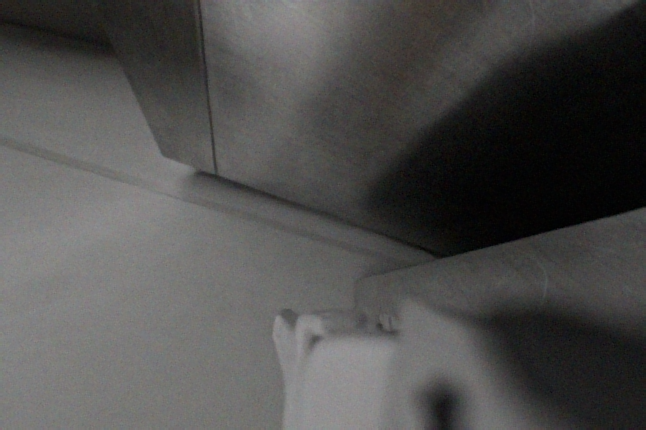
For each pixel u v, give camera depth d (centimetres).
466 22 15.3
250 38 18.4
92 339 17.5
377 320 21.5
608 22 14.2
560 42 15.5
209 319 22.3
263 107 24.2
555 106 19.3
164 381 17.3
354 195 36.9
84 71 58.6
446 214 37.6
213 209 36.1
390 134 24.7
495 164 26.2
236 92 23.1
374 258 45.0
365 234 51.9
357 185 34.3
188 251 27.7
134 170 35.6
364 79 19.9
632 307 8.2
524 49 16.1
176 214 31.8
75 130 37.3
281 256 34.0
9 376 14.4
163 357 18.4
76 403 14.6
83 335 17.4
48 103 40.3
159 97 25.3
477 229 40.4
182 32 18.8
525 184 28.3
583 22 14.4
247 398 18.6
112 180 31.8
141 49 20.7
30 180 26.3
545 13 14.3
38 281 18.9
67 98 44.3
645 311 7.9
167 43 19.8
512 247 13.4
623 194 27.1
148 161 39.0
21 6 63.2
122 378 16.4
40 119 35.8
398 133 24.4
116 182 31.8
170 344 19.3
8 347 15.3
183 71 22.0
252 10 16.7
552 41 15.5
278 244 36.0
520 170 26.4
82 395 15.0
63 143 33.6
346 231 49.2
